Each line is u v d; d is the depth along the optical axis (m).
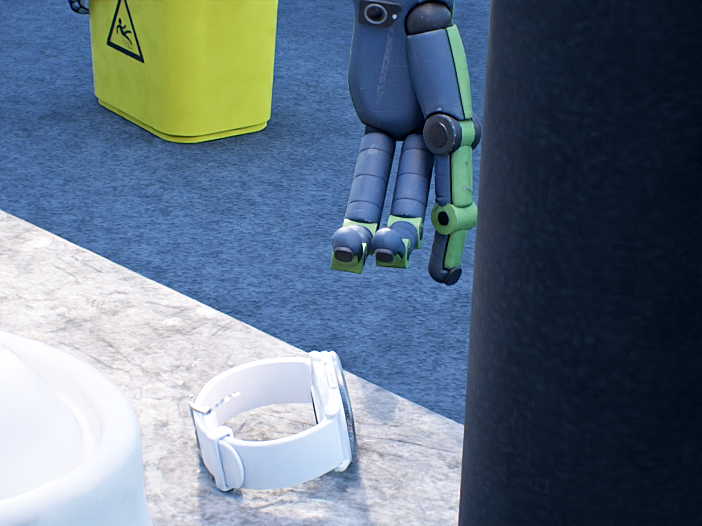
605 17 0.419
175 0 3.887
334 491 0.733
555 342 0.452
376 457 0.760
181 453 0.759
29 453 0.601
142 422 0.783
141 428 0.778
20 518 0.571
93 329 0.867
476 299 0.479
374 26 0.922
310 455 0.720
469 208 0.921
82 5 4.214
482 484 0.486
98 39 4.174
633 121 0.425
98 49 4.185
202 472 0.745
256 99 4.073
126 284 0.917
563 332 0.450
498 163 0.455
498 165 0.455
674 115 0.422
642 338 0.444
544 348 0.455
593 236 0.438
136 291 0.909
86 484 0.591
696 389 0.450
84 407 0.656
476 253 0.478
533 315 0.455
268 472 0.718
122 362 0.835
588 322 0.446
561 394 0.456
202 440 0.734
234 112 4.051
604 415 0.453
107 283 0.917
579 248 0.441
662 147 0.425
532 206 0.446
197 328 0.871
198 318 0.882
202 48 3.940
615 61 0.421
